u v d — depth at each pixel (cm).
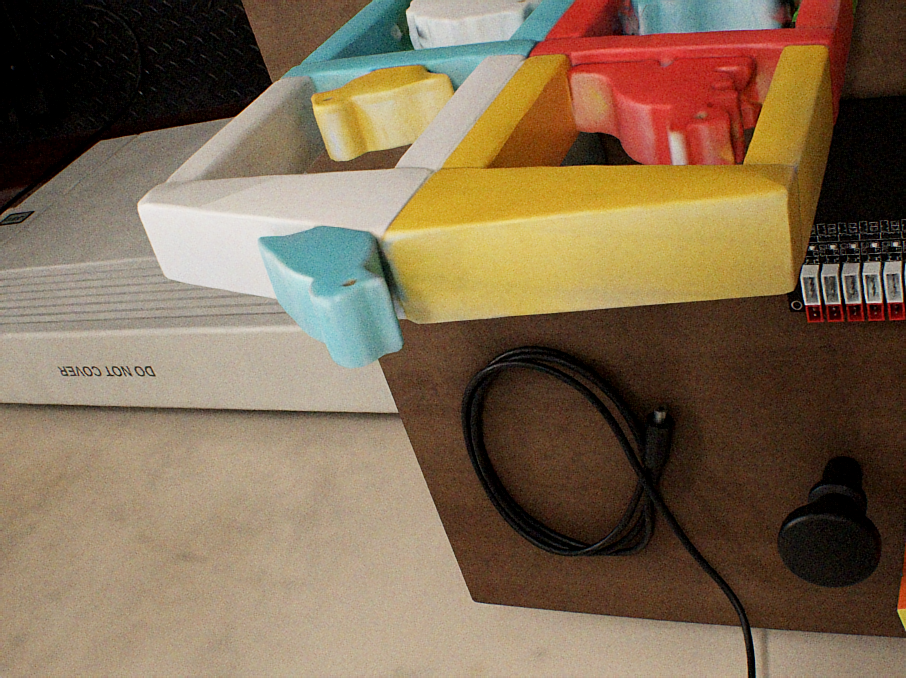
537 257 19.6
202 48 152.6
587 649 59.1
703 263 19.0
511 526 52.6
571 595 55.2
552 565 54.4
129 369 88.7
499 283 20.1
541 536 52.4
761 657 55.0
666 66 24.3
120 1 153.1
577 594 55.0
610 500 50.1
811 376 41.9
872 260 37.5
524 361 45.9
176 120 158.3
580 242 19.3
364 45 30.8
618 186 19.4
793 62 22.2
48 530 84.3
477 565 56.6
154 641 69.9
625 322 43.9
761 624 51.1
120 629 71.8
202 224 23.1
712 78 22.9
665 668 56.4
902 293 37.2
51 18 150.4
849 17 27.2
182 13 150.3
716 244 18.8
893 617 47.6
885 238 36.8
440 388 50.1
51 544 82.6
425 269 20.2
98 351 89.0
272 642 66.8
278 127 27.2
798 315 40.6
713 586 50.8
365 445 81.4
